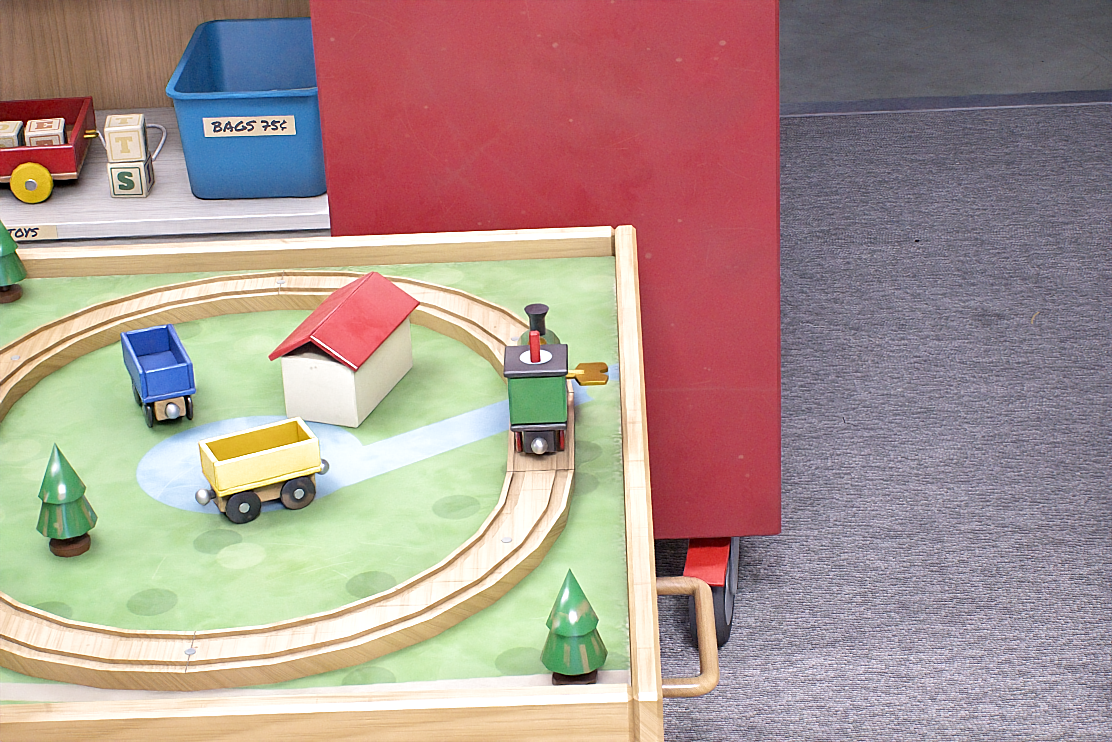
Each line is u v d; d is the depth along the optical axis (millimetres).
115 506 1509
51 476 1439
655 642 1318
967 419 2442
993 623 2117
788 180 2998
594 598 1392
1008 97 3202
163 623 1389
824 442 2414
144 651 1342
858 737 1980
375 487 1515
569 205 1889
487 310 1703
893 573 2196
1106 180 2955
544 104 1853
